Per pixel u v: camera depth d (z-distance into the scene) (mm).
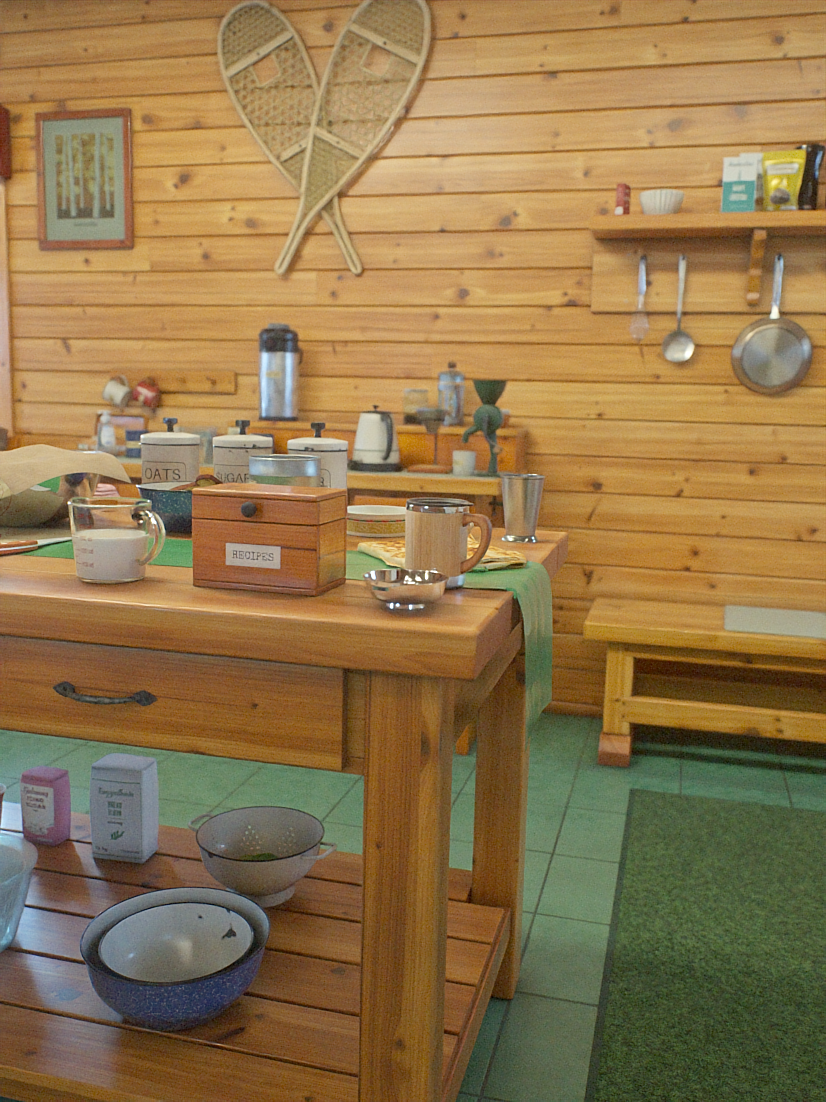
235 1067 1402
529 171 3481
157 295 3909
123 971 1562
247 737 1204
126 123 3820
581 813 2824
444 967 1271
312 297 3747
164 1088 1356
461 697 1328
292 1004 1561
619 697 3216
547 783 3038
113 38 3810
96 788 1988
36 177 3951
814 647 3013
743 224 3119
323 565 1257
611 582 3604
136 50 3793
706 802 2909
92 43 3835
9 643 1275
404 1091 1225
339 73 3566
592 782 3055
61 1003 1538
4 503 1689
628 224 3207
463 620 1132
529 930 2197
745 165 3116
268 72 3672
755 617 3290
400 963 1202
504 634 1258
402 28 3489
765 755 3329
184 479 1954
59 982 1592
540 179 3475
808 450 3371
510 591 1309
